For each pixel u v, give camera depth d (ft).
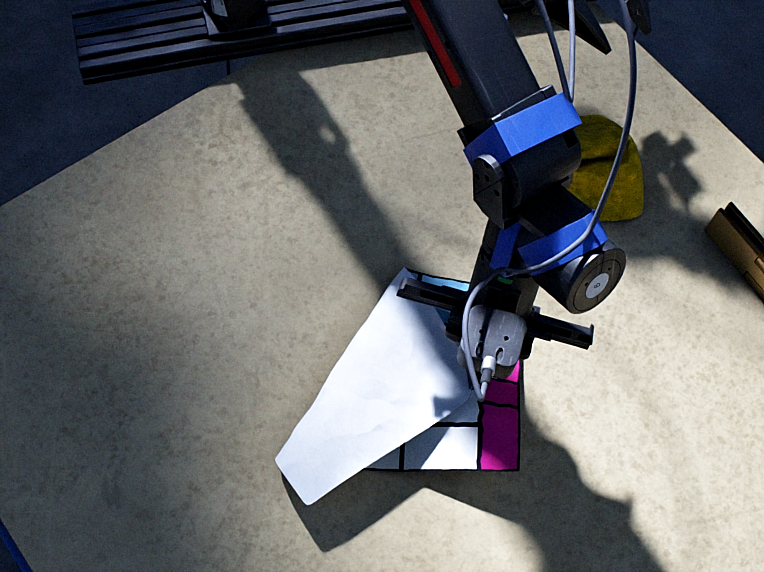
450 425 3.324
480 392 2.738
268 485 3.351
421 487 3.337
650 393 3.448
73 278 3.667
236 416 3.448
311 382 3.491
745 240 3.525
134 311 3.610
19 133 7.407
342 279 3.644
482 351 2.857
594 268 2.726
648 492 3.311
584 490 3.319
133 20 4.001
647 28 3.541
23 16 7.842
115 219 3.760
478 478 3.344
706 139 3.852
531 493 3.320
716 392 3.443
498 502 3.311
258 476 3.363
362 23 3.991
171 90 7.527
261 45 4.012
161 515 3.318
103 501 3.340
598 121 3.761
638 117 3.897
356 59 4.028
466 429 3.304
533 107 2.660
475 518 3.292
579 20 3.531
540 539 3.259
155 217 3.760
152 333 3.575
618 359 3.500
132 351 3.550
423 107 3.931
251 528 3.295
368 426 3.293
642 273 3.629
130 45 3.952
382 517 3.300
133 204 3.784
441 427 3.333
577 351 3.515
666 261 3.647
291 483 3.247
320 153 3.856
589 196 3.726
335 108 3.936
